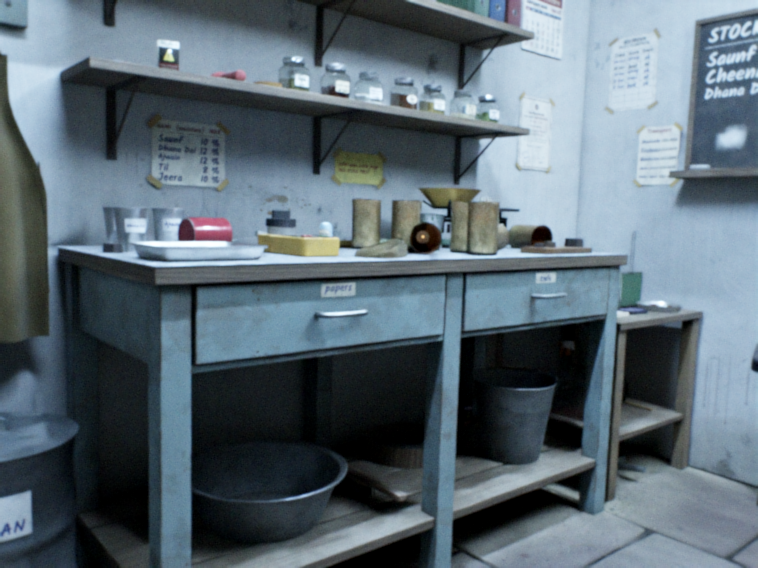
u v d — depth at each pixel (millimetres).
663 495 2375
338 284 1442
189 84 1613
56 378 1693
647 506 2279
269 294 1337
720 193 2538
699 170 2463
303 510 1565
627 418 2529
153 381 1241
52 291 1667
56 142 1639
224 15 1879
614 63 2848
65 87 1640
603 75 2892
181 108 1828
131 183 1763
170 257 1262
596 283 2062
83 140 1678
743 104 2447
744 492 2424
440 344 1681
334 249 1573
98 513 1694
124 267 1291
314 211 2132
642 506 2278
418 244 1881
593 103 2935
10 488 1281
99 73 1513
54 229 1656
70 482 1426
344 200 2202
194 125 1852
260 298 1325
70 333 1651
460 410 2487
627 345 2860
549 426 3050
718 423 2581
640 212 2789
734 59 2464
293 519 1558
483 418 2145
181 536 1274
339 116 2070
